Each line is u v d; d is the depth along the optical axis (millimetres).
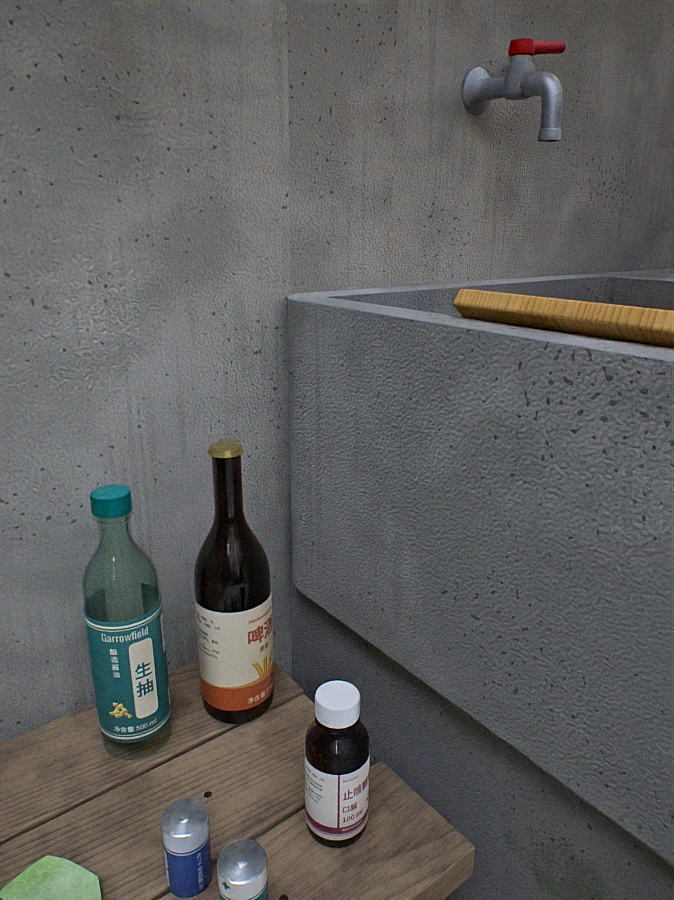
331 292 715
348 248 733
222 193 626
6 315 540
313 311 628
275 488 758
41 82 512
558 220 948
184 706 667
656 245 1129
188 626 734
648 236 1106
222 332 665
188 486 687
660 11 966
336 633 746
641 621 418
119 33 537
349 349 596
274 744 619
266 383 713
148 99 563
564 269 987
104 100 543
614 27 913
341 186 706
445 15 731
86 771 587
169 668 733
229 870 435
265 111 631
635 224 1072
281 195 665
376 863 505
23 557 600
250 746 617
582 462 429
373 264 761
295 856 510
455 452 517
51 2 502
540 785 543
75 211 551
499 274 900
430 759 654
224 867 437
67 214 548
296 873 497
